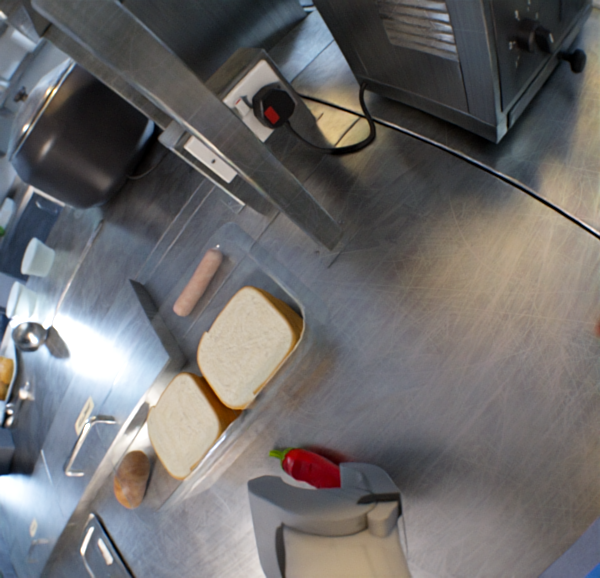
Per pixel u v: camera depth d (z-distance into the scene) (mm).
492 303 297
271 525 172
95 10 114
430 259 339
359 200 399
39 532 503
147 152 711
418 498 273
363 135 427
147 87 164
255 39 583
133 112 619
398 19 251
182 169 603
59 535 458
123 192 705
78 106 501
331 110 469
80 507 458
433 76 299
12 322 949
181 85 178
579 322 252
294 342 321
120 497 378
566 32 274
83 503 458
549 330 264
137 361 451
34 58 1327
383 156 402
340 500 168
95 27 121
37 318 797
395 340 332
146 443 446
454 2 188
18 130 470
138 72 155
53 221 1706
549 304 271
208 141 216
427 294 330
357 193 403
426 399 300
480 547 229
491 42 206
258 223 462
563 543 193
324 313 376
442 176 358
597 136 278
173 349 445
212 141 217
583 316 251
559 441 231
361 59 362
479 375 284
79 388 517
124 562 403
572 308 258
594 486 199
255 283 433
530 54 249
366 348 343
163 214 585
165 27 458
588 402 228
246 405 324
